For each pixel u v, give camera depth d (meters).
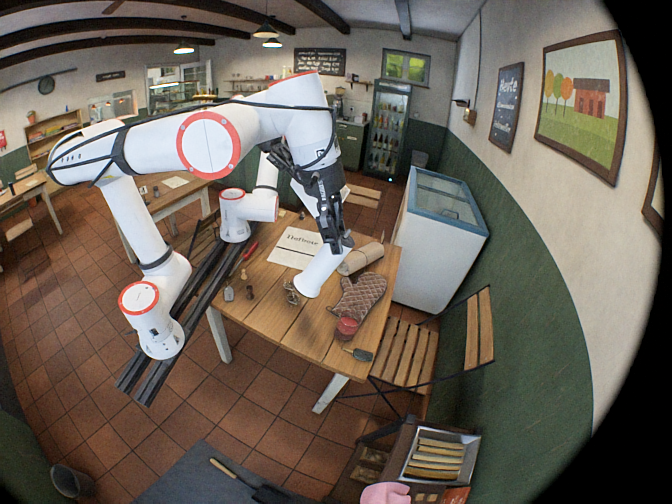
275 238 1.188
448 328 1.246
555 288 0.371
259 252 1.092
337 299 0.853
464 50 2.093
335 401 1.051
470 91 1.922
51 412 0.635
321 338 0.708
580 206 0.309
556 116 0.431
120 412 0.848
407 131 3.797
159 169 0.296
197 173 0.269
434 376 1.073
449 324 1.260
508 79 0.891
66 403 0.748
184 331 0.662
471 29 1.632
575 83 0.249
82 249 2.081
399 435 0.472
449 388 0.811
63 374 0.916
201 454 0.742
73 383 0.894
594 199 0.233
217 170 0.264
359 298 0.820
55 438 0.491
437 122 3.412
